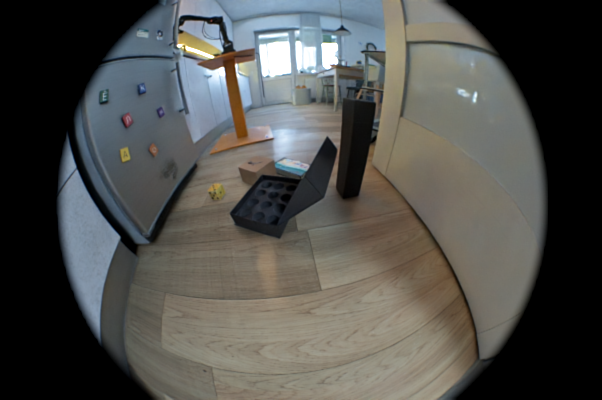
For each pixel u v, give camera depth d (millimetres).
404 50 243
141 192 315
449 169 281
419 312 228
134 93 178
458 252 259
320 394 125
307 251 397
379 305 269
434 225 366
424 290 267
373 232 427
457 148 235
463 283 216
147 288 262
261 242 423
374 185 600
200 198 595
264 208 519
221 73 1157
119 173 206
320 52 2503
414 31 146
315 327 251
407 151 448
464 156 218
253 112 2574
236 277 341
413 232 409
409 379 100
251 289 319
